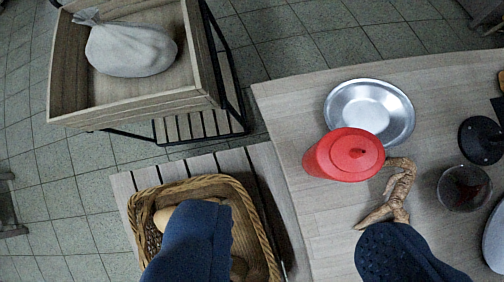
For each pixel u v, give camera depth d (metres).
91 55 0.624
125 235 1.424
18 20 1.821
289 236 0.660
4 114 1.720
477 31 0.995
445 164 0.309
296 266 0.651
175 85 0.738
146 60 0.631
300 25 1.260
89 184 1.490
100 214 1.465
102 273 1.454
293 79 0.364
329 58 1.222
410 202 0.319
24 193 1.621
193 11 0.634
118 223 1.436
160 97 0.571
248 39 1.321
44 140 1.593
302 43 1.255
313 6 1.244
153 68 0.684
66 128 1.552
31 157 1.615
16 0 1.896
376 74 0.337
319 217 0.348
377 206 0.331
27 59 1.709
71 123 0.683
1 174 1.541
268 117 0.370
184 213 0.063
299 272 0.648
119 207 0.771
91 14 0.490
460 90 0.303
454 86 0.305
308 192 0.354
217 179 0.614
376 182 0.333
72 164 1.526
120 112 0.648
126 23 0.560
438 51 1.076
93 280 1.469
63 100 0.695
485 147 0.276
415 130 0.322
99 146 1.485
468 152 0.292
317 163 0.206
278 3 1.290
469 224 0.292
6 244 1.669
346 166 0.188
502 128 0.281
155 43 0.613
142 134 1.426
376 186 0.332
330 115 0.340
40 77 1.648
